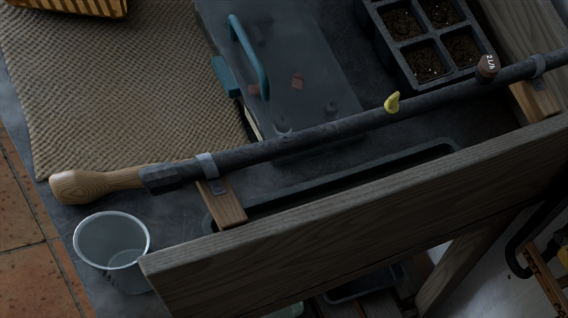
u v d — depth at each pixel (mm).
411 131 700
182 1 677
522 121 733
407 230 582
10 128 586
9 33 614
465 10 704
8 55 607
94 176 561
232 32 623
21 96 597
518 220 896
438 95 494
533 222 760
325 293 1138
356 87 701
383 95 707
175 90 639
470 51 700
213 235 426
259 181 630
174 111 630
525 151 542
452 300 1250
